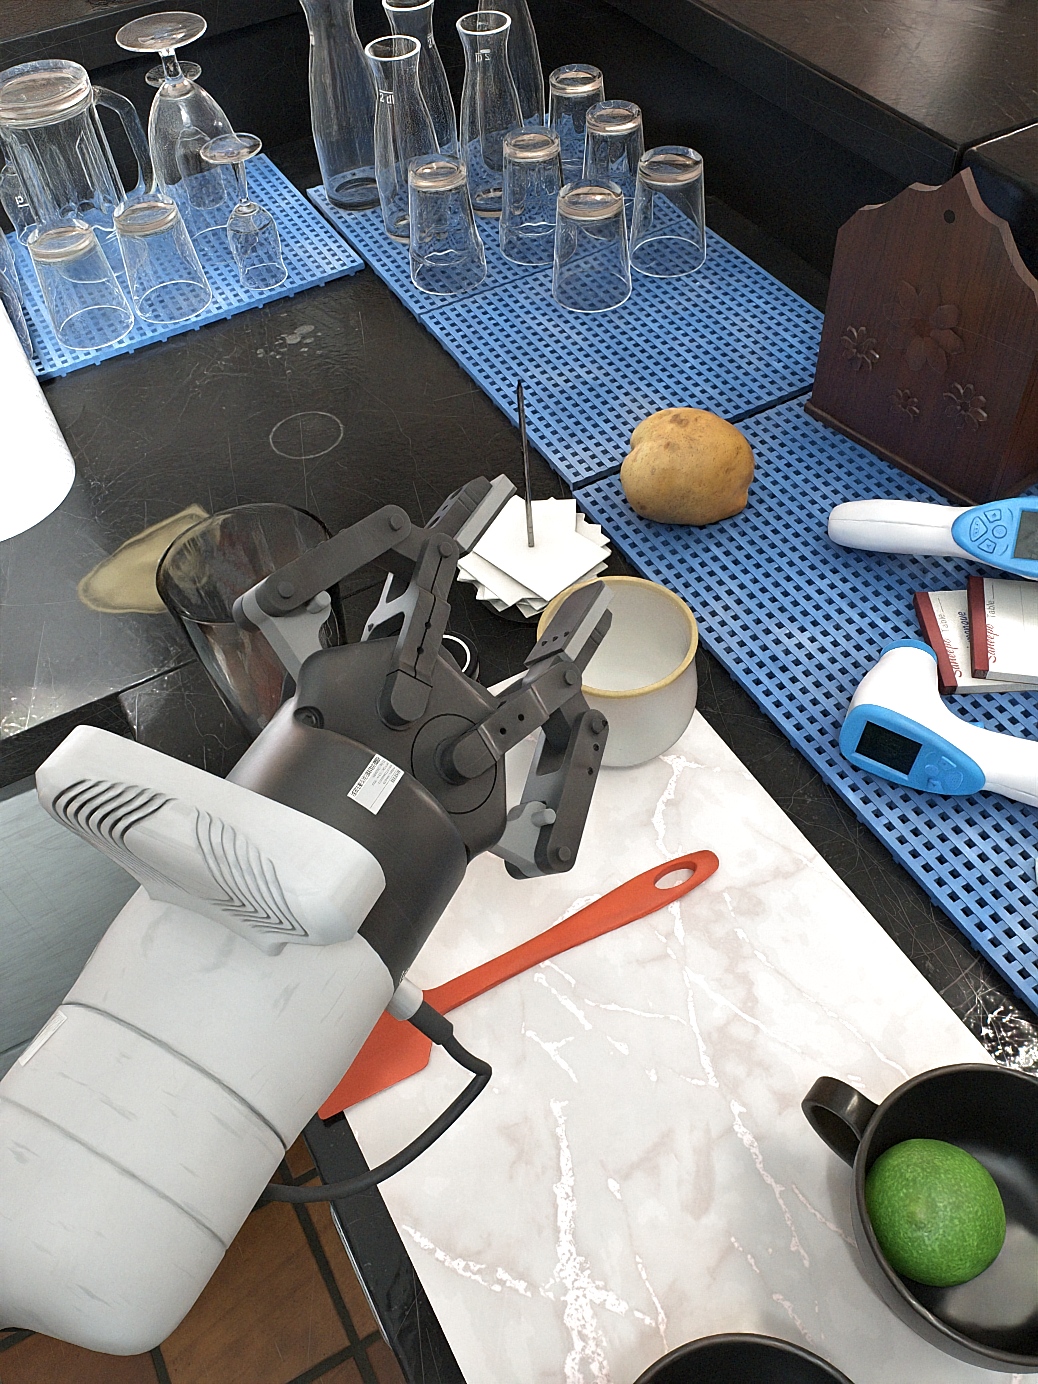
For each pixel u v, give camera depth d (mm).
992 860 604
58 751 283
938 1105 498
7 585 795
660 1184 520
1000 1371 429
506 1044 565
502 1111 545
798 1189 515
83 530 826
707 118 1025
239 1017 281
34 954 911
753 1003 570
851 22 895
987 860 607
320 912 254
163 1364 1318
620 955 591
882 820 624
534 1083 552
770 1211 510
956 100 805
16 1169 257
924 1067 545
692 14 947
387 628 381
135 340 957
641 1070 553
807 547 756
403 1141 539
